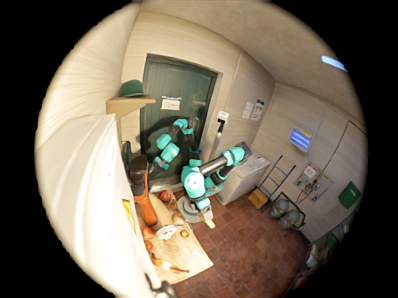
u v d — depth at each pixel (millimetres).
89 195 52
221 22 496
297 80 1048
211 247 1195
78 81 111
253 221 1669
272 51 703
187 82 1112
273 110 1836
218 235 1379
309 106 1190
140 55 596
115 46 261
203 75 1142
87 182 54
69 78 73
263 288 551
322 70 424
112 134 158
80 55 71
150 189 1793
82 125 106
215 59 934
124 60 549
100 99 297
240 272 856
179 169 1888
